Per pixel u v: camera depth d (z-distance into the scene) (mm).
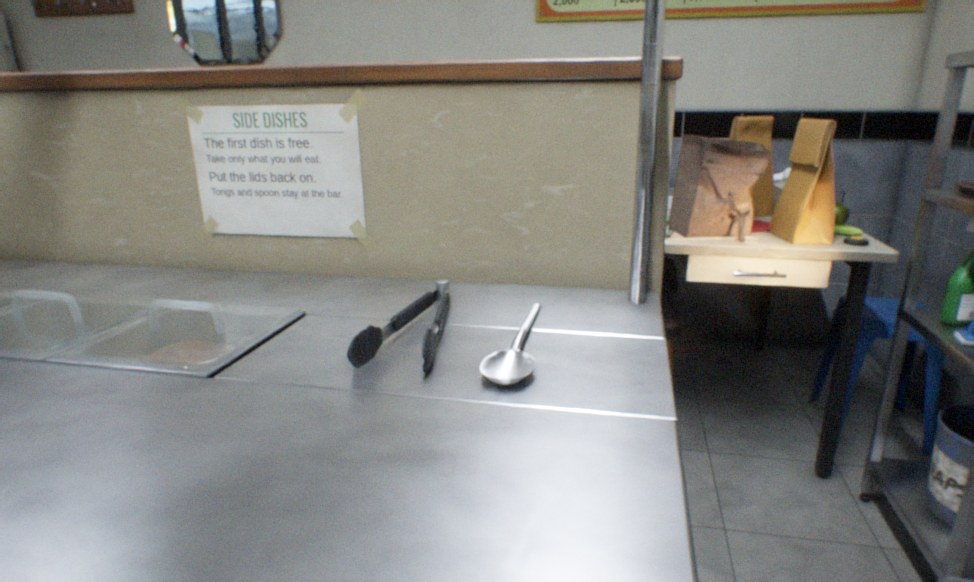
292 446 438
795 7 2465
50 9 3132
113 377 551
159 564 324
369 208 840
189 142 864
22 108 903
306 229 868
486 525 354
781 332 2898
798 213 1652
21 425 468
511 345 578
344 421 472
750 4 2495
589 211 780
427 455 426
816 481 1863
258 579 314
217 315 719
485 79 750
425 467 412
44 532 349
